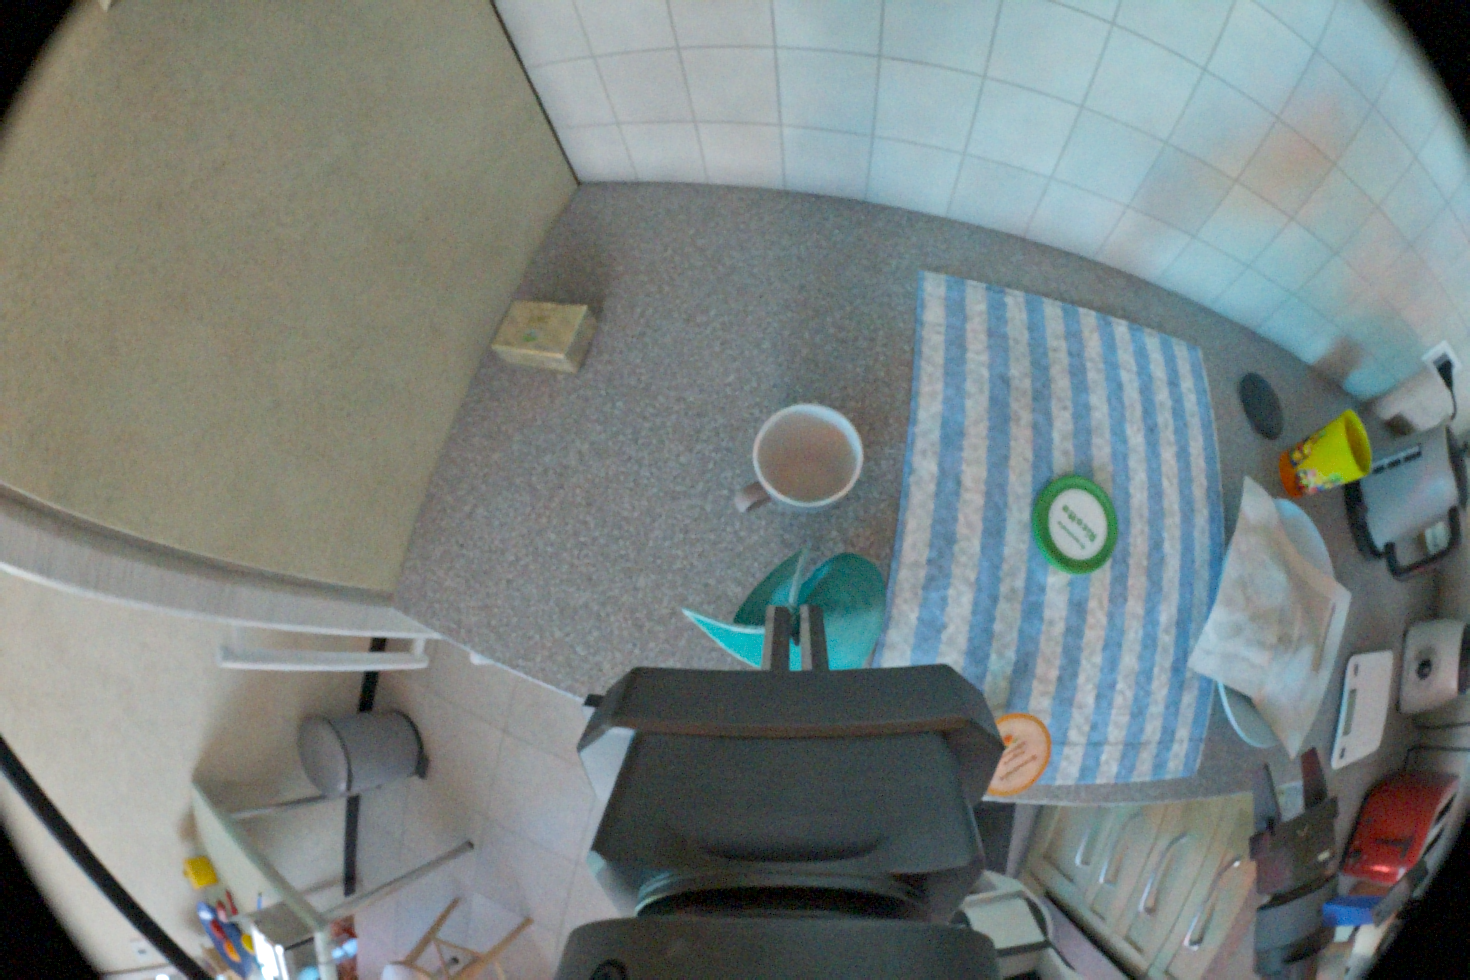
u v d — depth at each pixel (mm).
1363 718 196
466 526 454
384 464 409
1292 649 235
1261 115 174
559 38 365
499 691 1276
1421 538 227
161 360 165
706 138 486
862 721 107
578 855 1097
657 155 526
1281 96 139
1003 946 389
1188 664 298
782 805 88
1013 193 429
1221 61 160
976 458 409
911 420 427
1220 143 234
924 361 444
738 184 548
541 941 994
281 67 161
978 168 417
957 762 98
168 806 429
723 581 409
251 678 818
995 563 379
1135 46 205
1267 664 240
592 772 120
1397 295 166
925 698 111
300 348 286
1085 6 198
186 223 152
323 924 475
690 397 465
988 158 400
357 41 209
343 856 1047
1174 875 391
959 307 458
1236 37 128
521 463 467
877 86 365
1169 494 369
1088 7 197
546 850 1107
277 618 316
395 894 1055
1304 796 150
